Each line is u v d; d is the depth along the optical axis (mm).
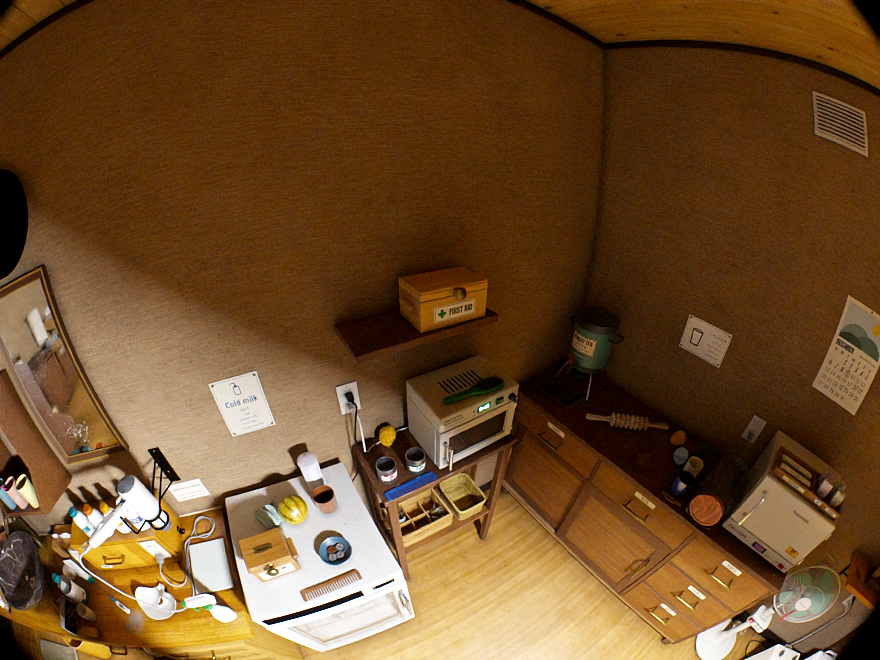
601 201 1307
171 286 627
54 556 384
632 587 976
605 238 1347
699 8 409
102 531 360
